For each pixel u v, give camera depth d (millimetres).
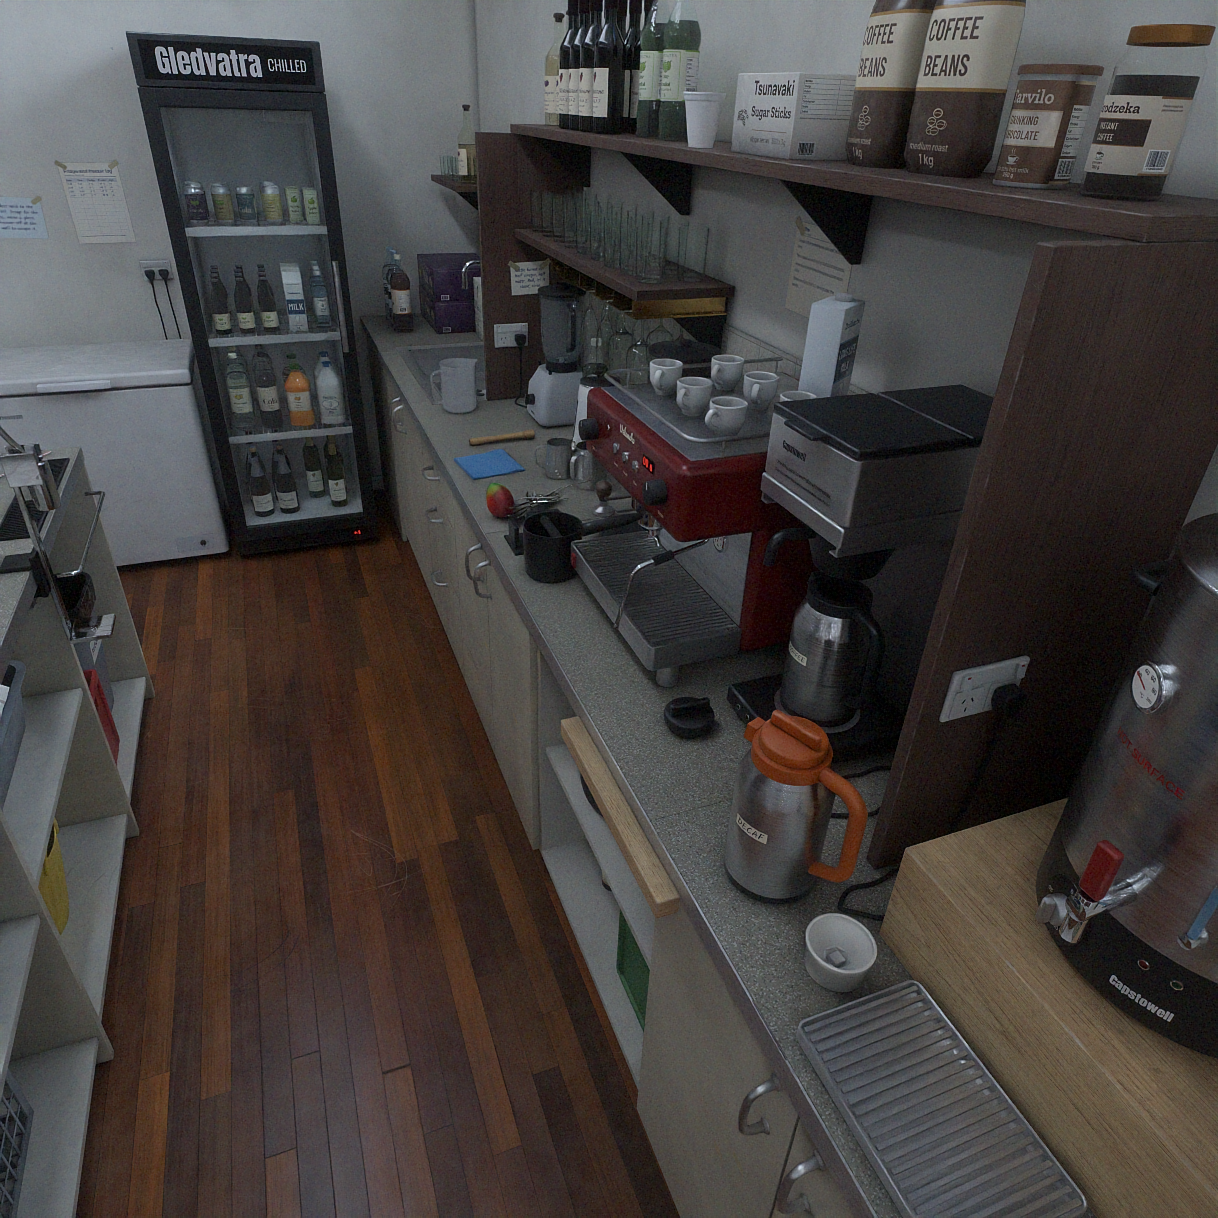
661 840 1213
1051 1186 834
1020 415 843
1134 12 1009
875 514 1108
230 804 2468
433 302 3656
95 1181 1613
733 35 1801
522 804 2253
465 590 2552
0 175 3265
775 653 1634
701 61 1938
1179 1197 722
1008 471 876
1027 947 889
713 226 2006
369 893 2211
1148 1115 743
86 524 2530
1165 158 873
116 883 2103
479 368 3592
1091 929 826
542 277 2771
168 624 3274
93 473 3355
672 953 1312
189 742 2693
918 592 1317
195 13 3235
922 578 1303
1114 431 904
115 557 3547
